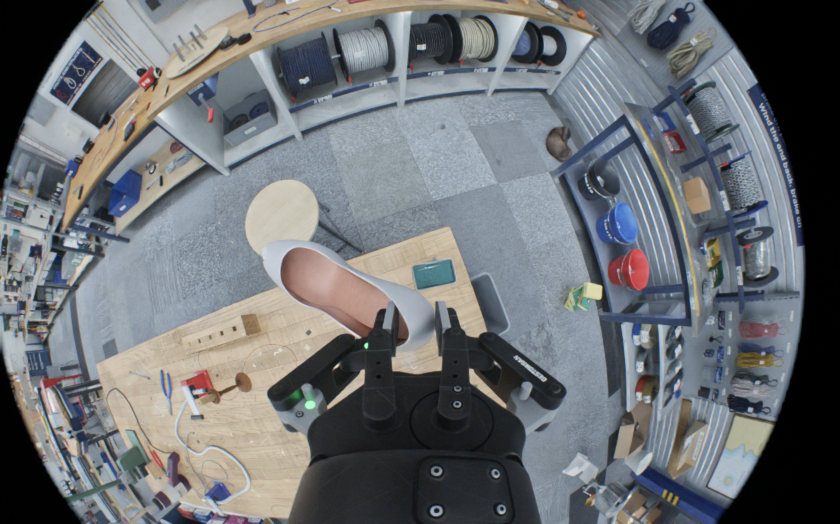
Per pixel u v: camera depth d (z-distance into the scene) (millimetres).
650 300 1358
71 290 1289
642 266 1205
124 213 1232
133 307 1361
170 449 489
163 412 508
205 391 457
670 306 1113
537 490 1319
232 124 1350
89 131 550
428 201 1515
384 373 98
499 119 1606
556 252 1513
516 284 1482
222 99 1341
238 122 1368
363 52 1085
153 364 526
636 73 747
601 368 1440
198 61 595
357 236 1481
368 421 75
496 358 111
